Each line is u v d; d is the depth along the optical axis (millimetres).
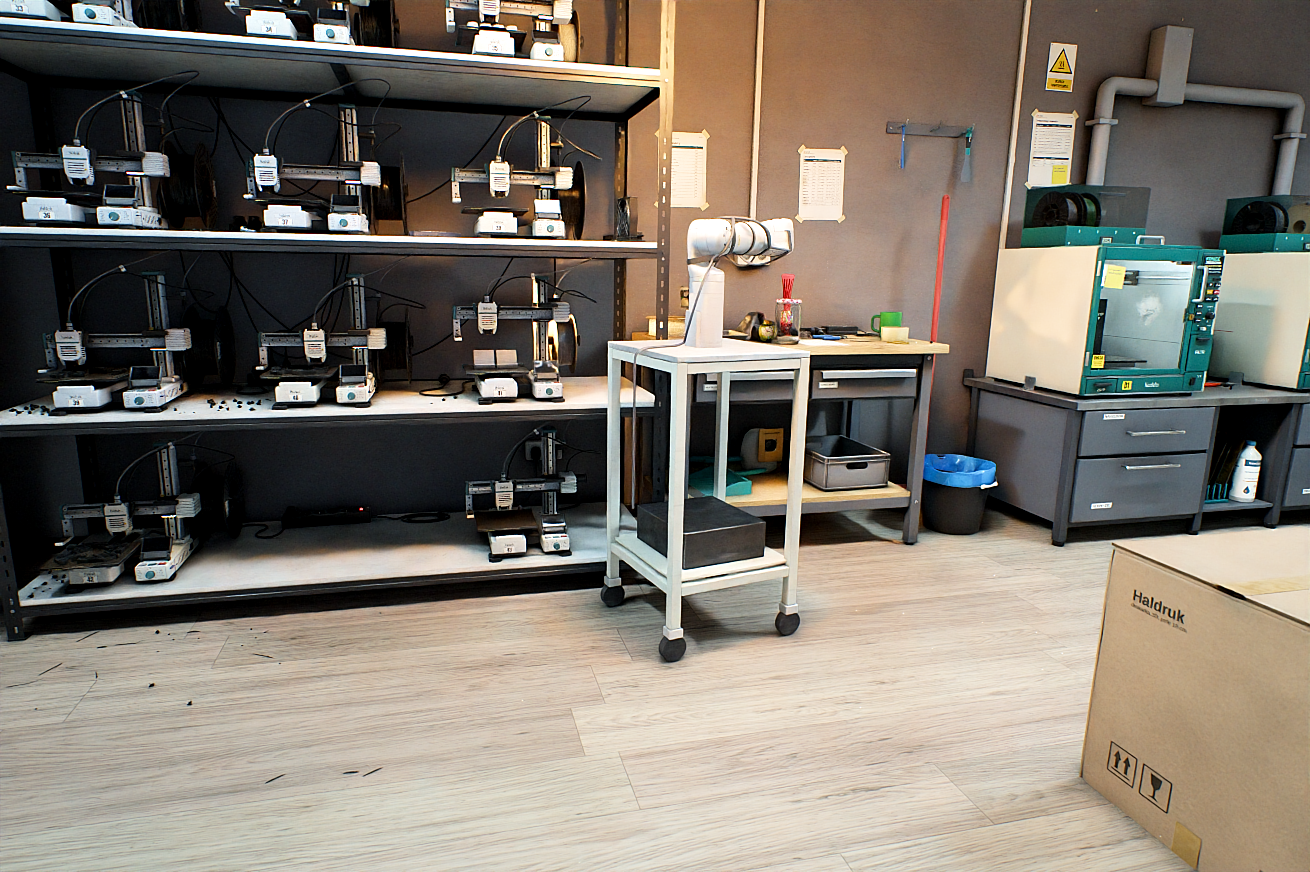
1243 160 3692
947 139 3301
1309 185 3817
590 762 1656
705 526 2156
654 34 2926
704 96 3017
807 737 1758
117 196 2076
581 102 2640
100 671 1988
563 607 2406
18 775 1584
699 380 2652
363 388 2277
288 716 1805
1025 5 3256
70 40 1900
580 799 1541
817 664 2084
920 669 2067
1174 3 3435
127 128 2164
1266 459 3290
